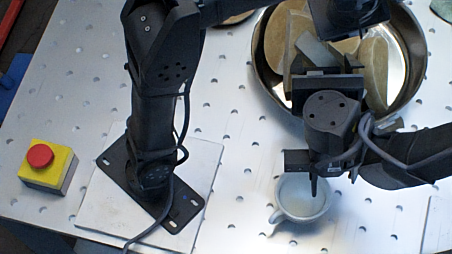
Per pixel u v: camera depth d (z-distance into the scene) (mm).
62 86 1135
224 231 1030
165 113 807
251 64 1159
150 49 667
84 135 1098
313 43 973
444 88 1125
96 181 1049
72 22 1187
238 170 1070
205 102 1120
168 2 685
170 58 673
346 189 1055
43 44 1169
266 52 1122
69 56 1159
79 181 1066
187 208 1019
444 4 1168
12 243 1827
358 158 836
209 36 1172
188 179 1049
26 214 1044
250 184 1060
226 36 1171
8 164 1079
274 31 1108
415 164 733
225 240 1024
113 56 1158
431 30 1180
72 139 1095
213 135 1095
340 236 1024
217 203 1048
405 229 1027
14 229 1178
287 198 1031
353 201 1047
